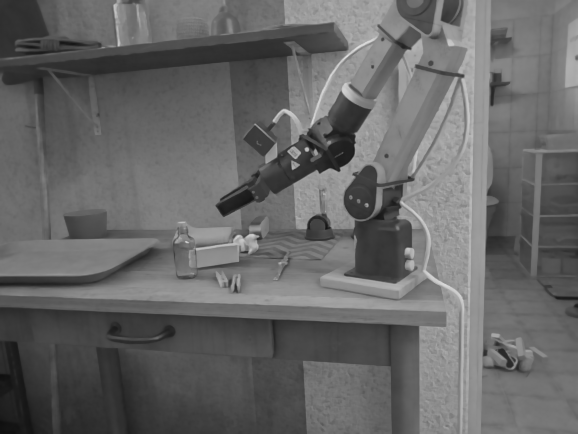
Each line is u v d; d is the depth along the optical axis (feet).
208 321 2.427
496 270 10.366
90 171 4.336
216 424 4.553
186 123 4.019
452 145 3.543
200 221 4.168
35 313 2.690
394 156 2.209
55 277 2.734
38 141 4.226
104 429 4.903
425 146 3.590
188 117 4.003
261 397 4.373
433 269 2.650
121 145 4.208
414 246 3.178
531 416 5.207
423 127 2.182
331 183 3.820
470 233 3.648
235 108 3.889
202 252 2.938
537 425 5.049
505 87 12.605
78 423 4.972
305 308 2.209
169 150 4.106
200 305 2.341
